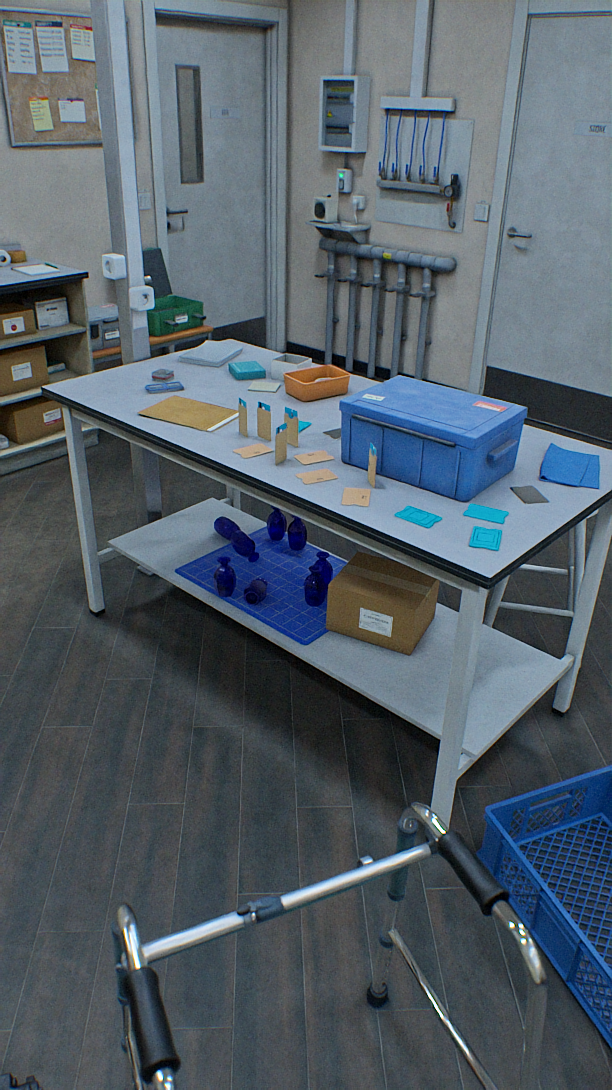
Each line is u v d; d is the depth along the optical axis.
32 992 1.669
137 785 2.180
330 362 5.528
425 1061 1.568
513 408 1.906
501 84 4.116
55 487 3.780
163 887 1.902
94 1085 1.513
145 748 2.303
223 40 4.629
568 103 3.929
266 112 5.038
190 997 1.670
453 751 1.849
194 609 2.924
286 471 1.951
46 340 4.201
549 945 1.760
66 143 4.055
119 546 2.805
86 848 1.994
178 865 1.957
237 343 2.922
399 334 5.045
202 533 2.901
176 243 4.899
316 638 2.359
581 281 4.211
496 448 1.843
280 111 5.012
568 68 3.869
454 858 1.151
